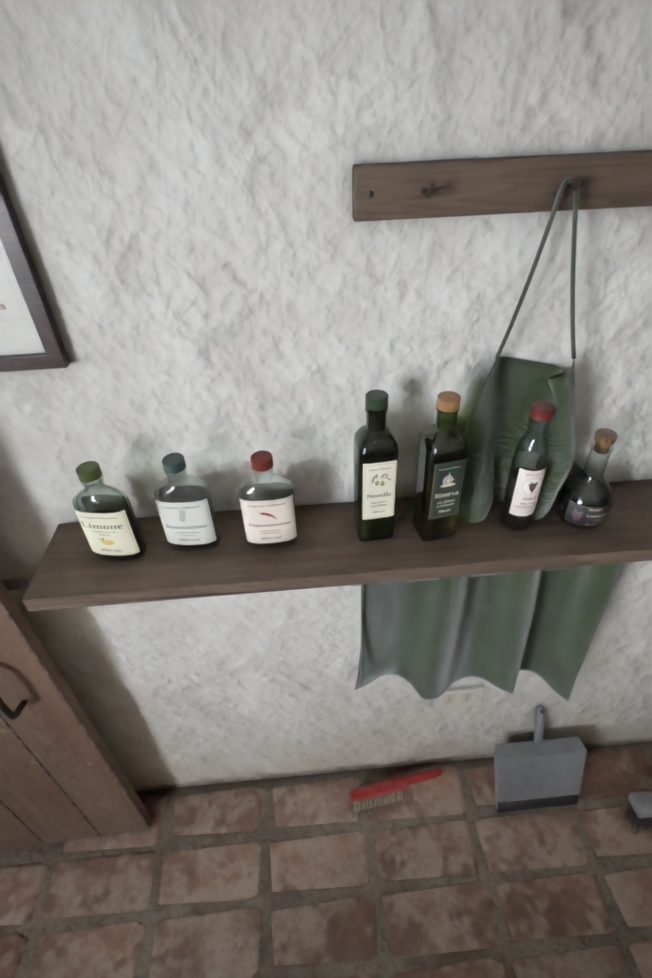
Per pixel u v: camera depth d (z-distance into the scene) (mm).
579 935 1324
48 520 926
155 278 688
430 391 825
